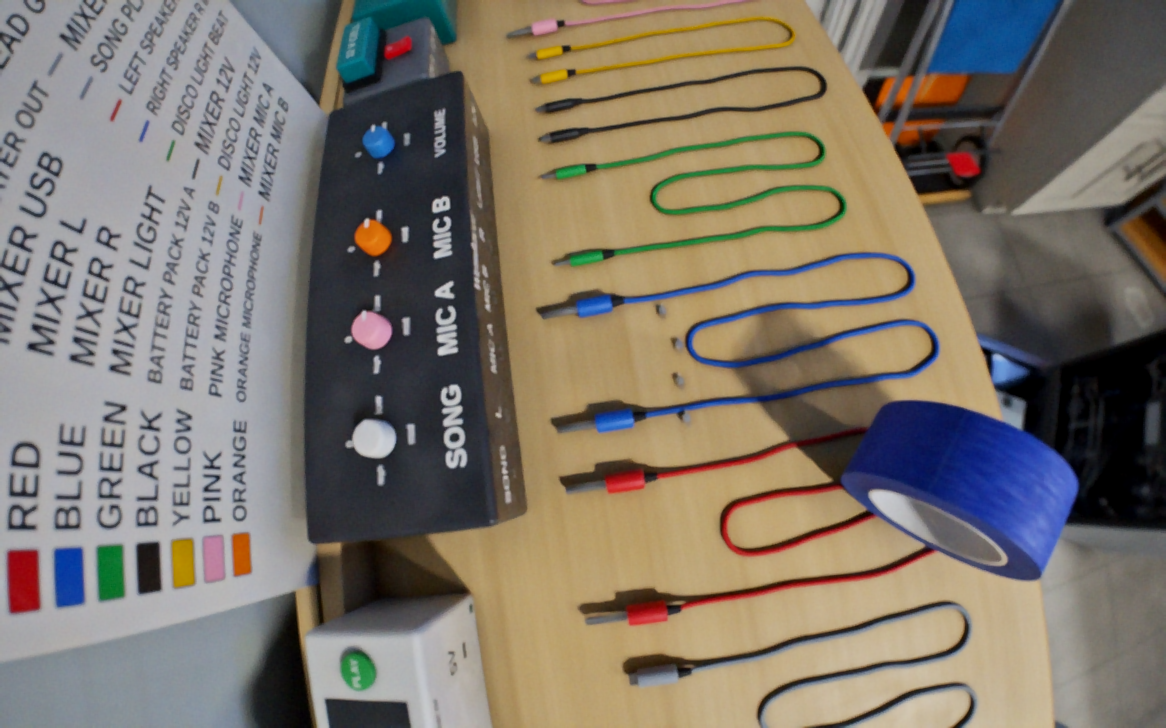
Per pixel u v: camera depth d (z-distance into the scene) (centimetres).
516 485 27.9
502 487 24.9
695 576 27.5
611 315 32.8
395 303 26.8
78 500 13.0
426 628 21.8
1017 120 95.3
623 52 39.7
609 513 29.2
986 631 23.7
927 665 23.8
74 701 12.6
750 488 28.5
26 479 11.0
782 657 25.5
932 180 124.1
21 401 11.3
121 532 14.6
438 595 28.5
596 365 31.9
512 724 26.3
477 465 23.6
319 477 24.5
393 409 25.0
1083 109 74.1
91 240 14.9
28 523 10.7
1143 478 79.2
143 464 16.5
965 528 22.1
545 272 34.4
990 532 16.1
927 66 79.2
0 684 9.6
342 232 28.9
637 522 28.9
